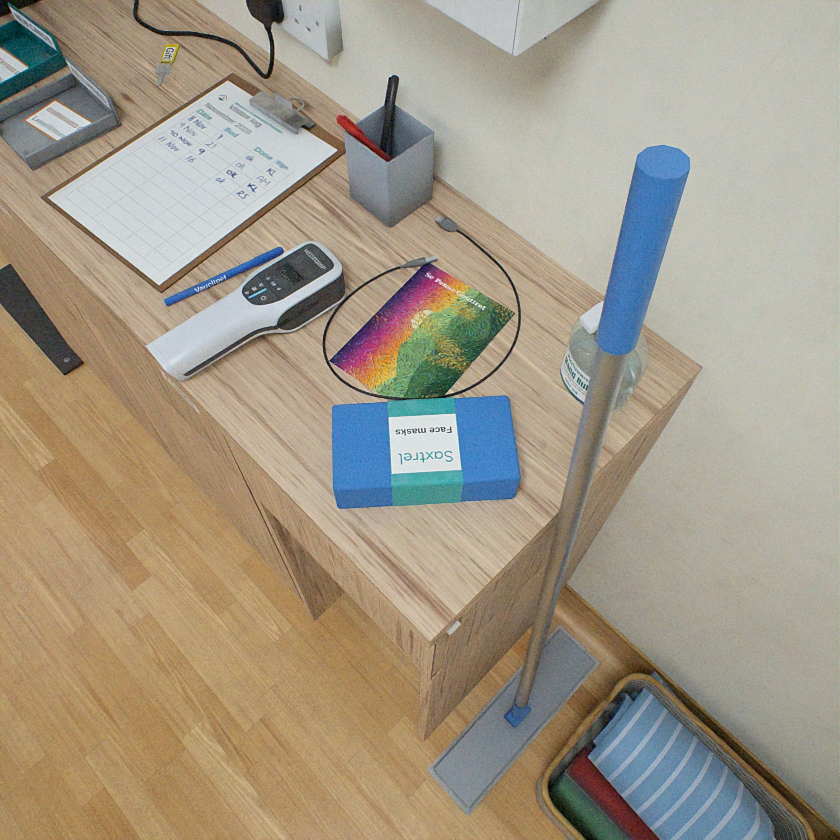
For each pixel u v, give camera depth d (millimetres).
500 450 693
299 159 949
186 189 921
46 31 1006
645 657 1434
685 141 640
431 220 904
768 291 675
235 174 934
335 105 1006
